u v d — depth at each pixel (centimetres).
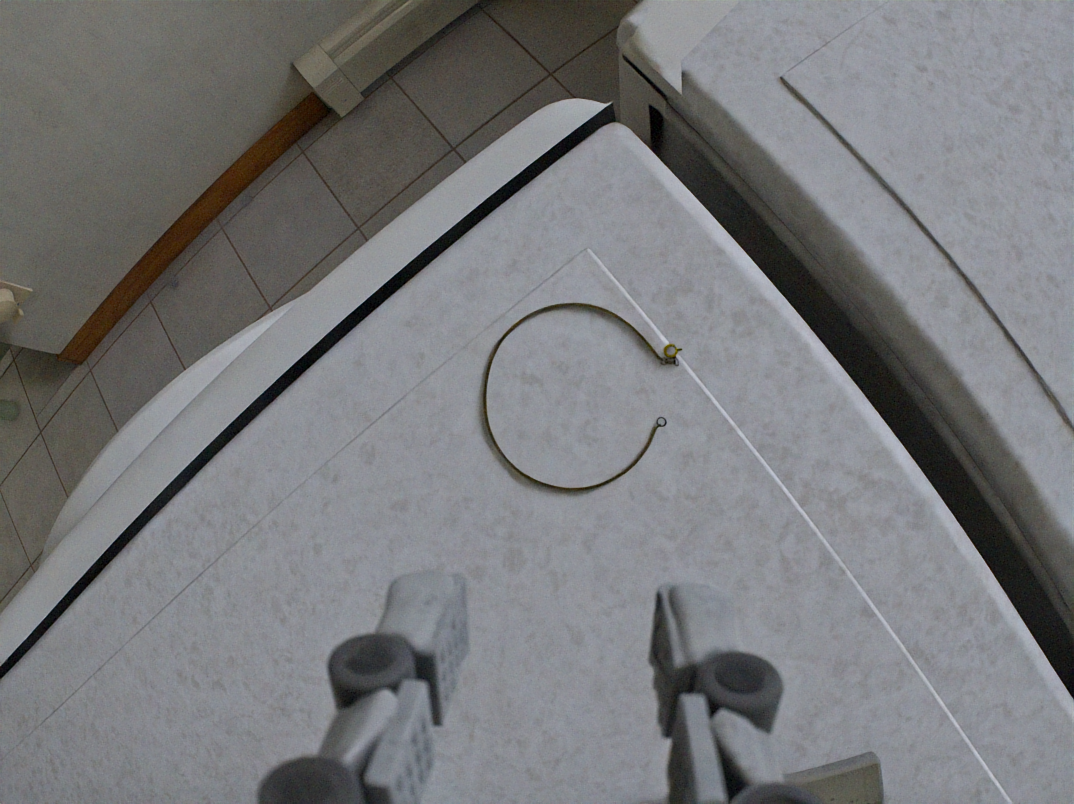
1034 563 22.5
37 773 27.0
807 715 21.5
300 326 26.2
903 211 22.1
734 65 23.7
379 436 25.1
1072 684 25.0
